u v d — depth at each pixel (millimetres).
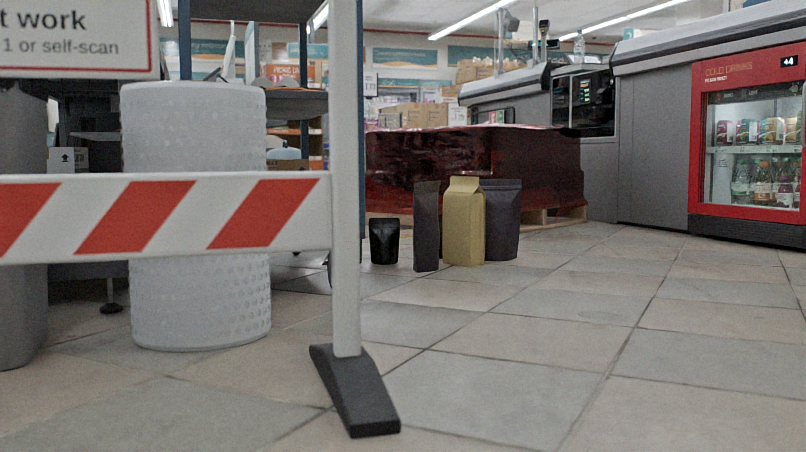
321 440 829
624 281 1881
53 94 3425
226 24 13050
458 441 823
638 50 3189
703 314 1477
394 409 865
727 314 1474
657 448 796
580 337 1296
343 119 963
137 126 1189
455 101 8080
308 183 961
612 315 1476
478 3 11857
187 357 1181
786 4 2406
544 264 2196
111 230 892
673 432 842
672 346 1228
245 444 817
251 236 945
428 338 1299
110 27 875
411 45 14292
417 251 2044
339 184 971
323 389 1014
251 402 960
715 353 1180
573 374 1075
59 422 885
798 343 1237
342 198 974
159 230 909
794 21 2343
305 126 2461
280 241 958
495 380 1050
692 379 1043
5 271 1080
